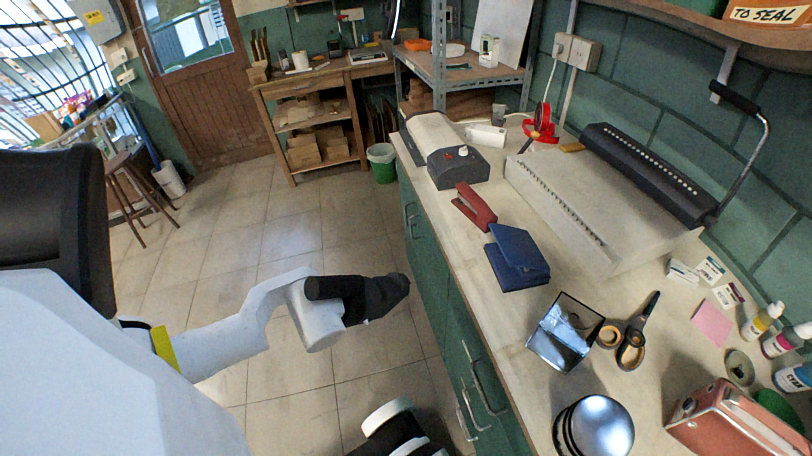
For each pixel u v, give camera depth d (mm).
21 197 81
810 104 283
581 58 754
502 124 990
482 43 1044
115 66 1516
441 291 819
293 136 2457
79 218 102
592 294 503
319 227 1821
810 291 327
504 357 436
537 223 641
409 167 831
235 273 1587
